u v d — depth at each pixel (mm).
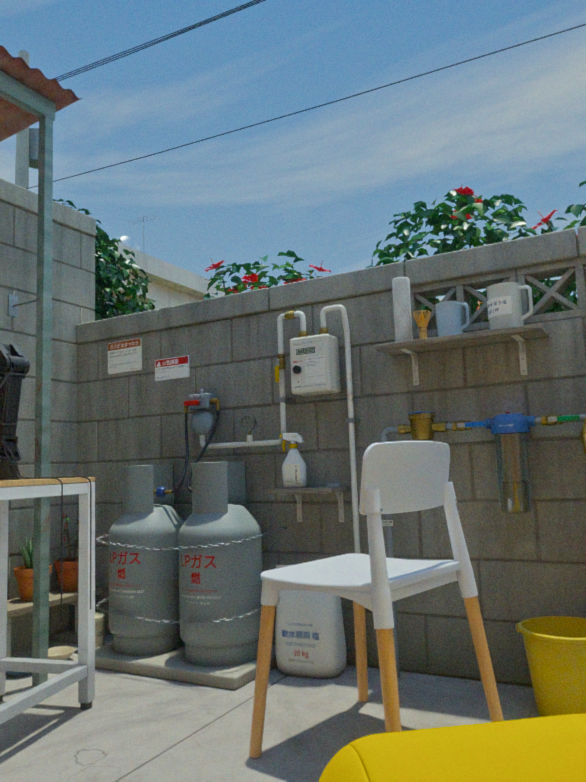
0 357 2001
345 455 2463
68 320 3191
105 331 3119
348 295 2502
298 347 2461
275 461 2616
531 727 981
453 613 2214
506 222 2670
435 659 2230
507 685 2094
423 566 1718
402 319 2278
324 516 2485
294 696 2066
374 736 981
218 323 2812
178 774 1564
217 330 2811
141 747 1725
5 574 2177
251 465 2665
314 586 1577
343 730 1787
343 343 2509
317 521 2495
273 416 2634
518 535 2134
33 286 3022
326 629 2230
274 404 2642
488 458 2203
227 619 2233
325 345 2405
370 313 2465
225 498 2376
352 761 925
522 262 2191
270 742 1727
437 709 1913
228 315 2771
